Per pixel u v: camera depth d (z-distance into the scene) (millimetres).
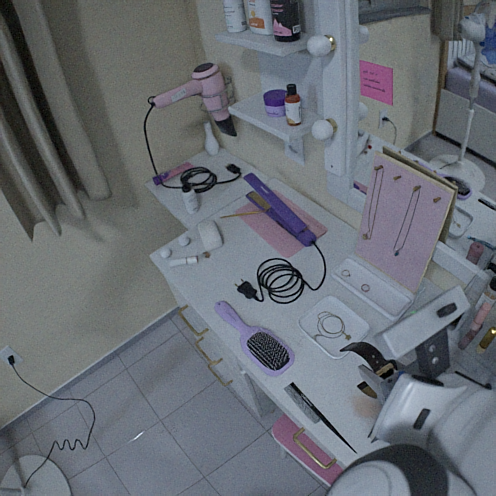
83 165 954
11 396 1313
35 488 1137
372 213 810
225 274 942
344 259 909
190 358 1620
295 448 914
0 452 1290
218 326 843
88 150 926
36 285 1182
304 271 921
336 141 786
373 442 626
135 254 1433
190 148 1337
